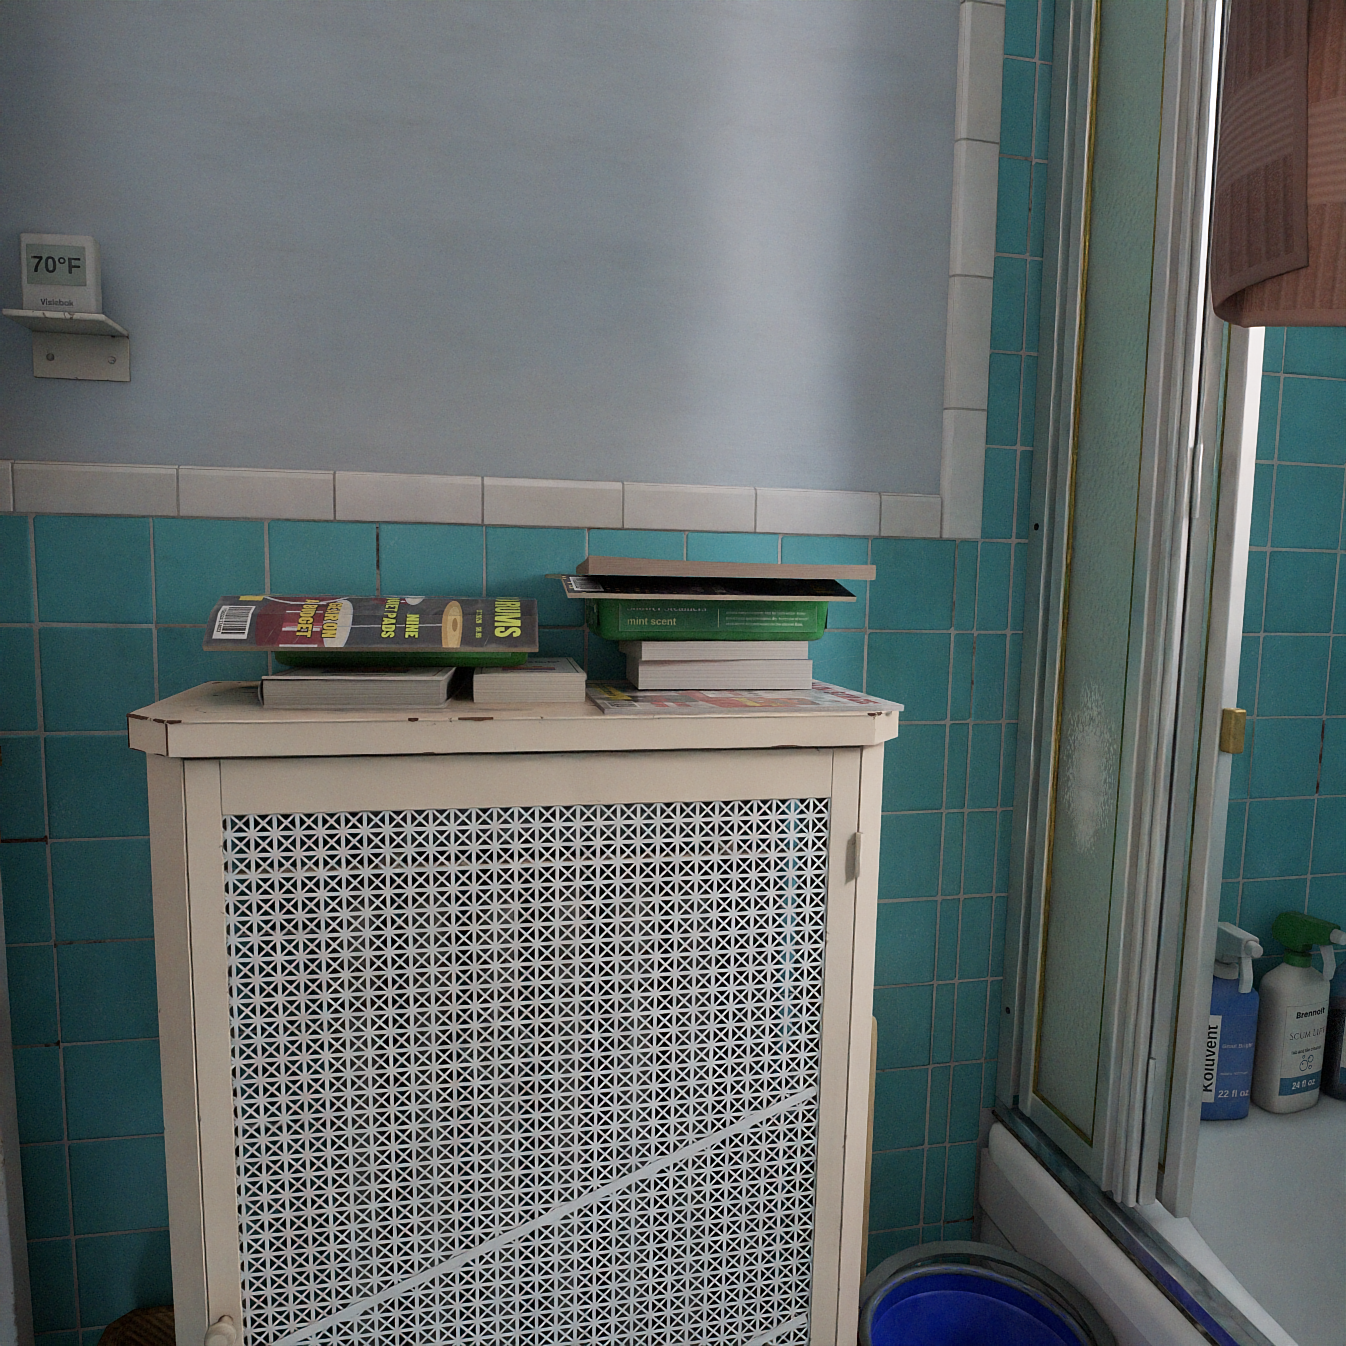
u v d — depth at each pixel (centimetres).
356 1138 79.8
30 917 98.2
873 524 112.0
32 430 94.1
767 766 83.4
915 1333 106.8
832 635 112.7
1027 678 116.6
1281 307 80.1
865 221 108.9
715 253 105.9
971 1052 122.7
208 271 95.8
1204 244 90.5
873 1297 102.8
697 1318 88.1
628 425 106.0
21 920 98.0
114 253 93.9
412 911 78.7
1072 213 108.3
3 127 90.7
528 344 102.9
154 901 77.6
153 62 92.7
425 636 82.8
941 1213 124.6
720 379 107.5
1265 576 124.1
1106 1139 103.0
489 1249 83.1
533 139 100.7
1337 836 130.9
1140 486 97.5
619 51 101.5
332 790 76.2
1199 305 91.0
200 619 98.5
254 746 73.6
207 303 96.1
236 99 94.6
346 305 98.7
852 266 109.2
